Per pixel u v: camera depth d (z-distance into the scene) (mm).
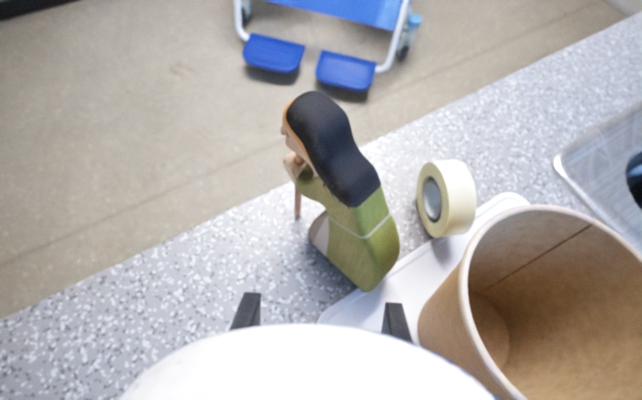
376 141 308
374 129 1457
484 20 1824
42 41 1554
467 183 230
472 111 331
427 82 1598
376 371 50
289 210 273
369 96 1537
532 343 211
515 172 303
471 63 1673
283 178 1324
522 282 211
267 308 239
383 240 198
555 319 197
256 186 1302
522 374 203
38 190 1237
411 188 289
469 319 134
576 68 367
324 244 241
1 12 1568
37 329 224
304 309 240
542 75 359
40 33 1575
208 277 246
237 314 82
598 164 310
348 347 54
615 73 368
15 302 1069
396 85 1577
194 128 1400
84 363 217
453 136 316
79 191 1246
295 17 1737
